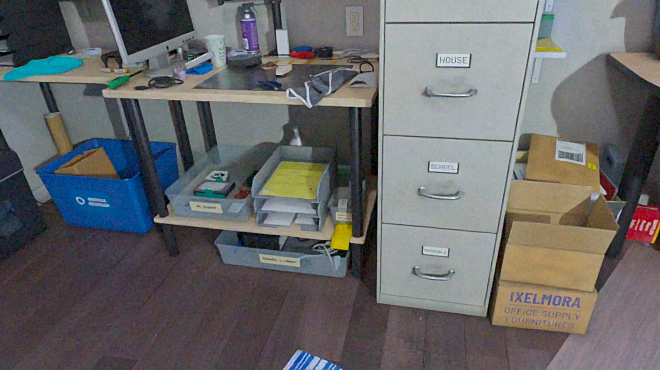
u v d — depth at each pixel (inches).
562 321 54.85
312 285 65.24
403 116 47.29
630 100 66.60
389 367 52.28
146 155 63.36
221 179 76.05
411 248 55.66
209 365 53.52
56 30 77.72
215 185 74.78
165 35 63.16
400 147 49.15
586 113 68.92
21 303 64.24
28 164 86.18
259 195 63.32
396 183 51.52
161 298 64.03
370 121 77.54
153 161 64.45
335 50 72.72
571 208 56.26
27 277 69.34
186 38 68.07
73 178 74.43
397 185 51.62
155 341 57.08
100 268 70.62
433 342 55.24
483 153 47.36
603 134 69.92
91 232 79.73
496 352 53.56
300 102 52.13
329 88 52.24
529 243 50.86
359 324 58.27
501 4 40.00
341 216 63.52
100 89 86.75
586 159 64.02
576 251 49.99
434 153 48.61
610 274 64.84
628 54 61.76
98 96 87.68
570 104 68.78
